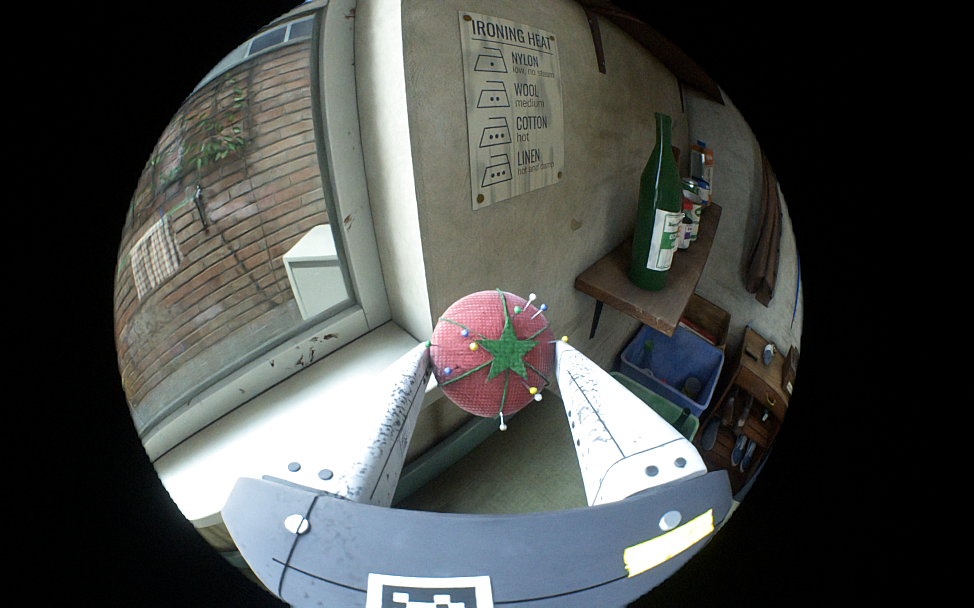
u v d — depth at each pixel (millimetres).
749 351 859
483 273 372
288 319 1902
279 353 343
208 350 1538
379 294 410
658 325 438
